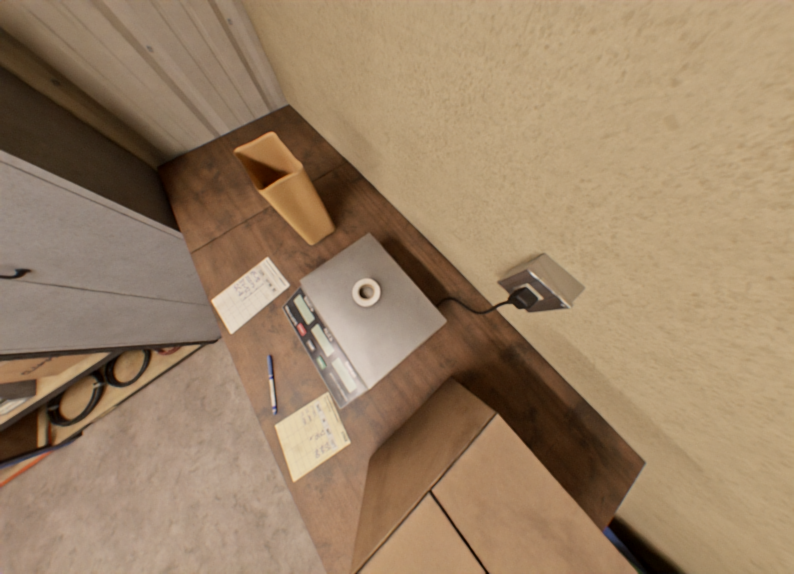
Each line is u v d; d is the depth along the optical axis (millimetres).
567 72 150
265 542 943
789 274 123
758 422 182
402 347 347
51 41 444
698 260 153
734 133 110
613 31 122
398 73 283
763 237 123
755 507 235
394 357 341
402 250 543
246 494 1015
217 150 732
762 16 88
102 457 1089
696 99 114
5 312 488
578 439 373
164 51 556
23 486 1045
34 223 410
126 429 1140
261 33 602
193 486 1032
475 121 236
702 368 195
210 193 649
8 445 965
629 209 170
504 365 428
